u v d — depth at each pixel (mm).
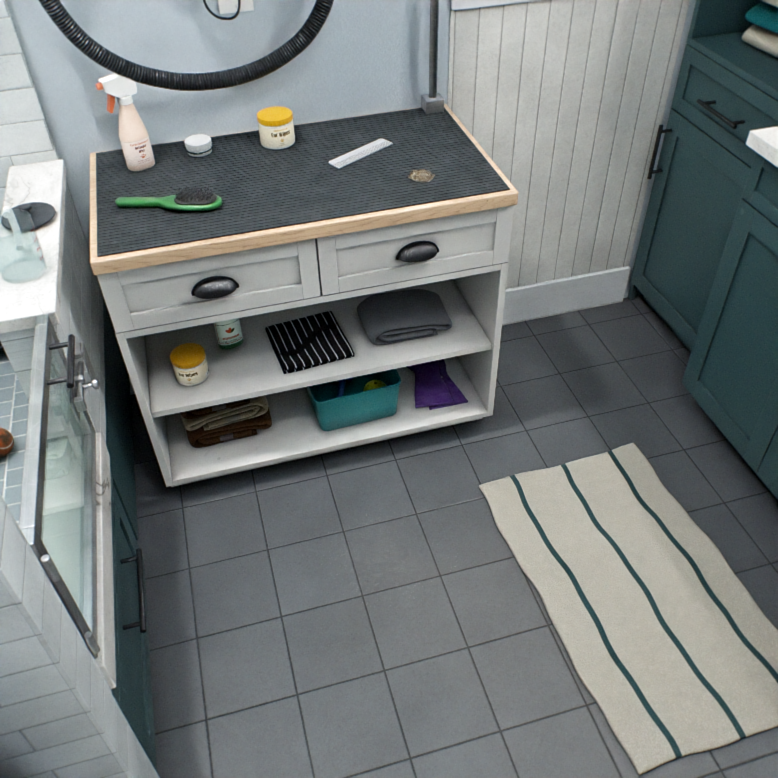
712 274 2231
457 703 1693
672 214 2362
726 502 2078
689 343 2398
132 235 1613
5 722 1118
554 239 2481
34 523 1075
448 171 1788
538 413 2336
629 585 1892
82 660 1171
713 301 2045
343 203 1690
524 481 2132
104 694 1259
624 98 2211
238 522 2061
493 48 2007
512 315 2632
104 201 1718
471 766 1596
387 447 2247
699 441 2240
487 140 2179
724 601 1854
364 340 2070
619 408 2345
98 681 1239
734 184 2062
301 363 1980
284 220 1645
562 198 2383
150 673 1712
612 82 2167
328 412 2102
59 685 1093
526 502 2083
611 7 2021
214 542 2016
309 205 1688
